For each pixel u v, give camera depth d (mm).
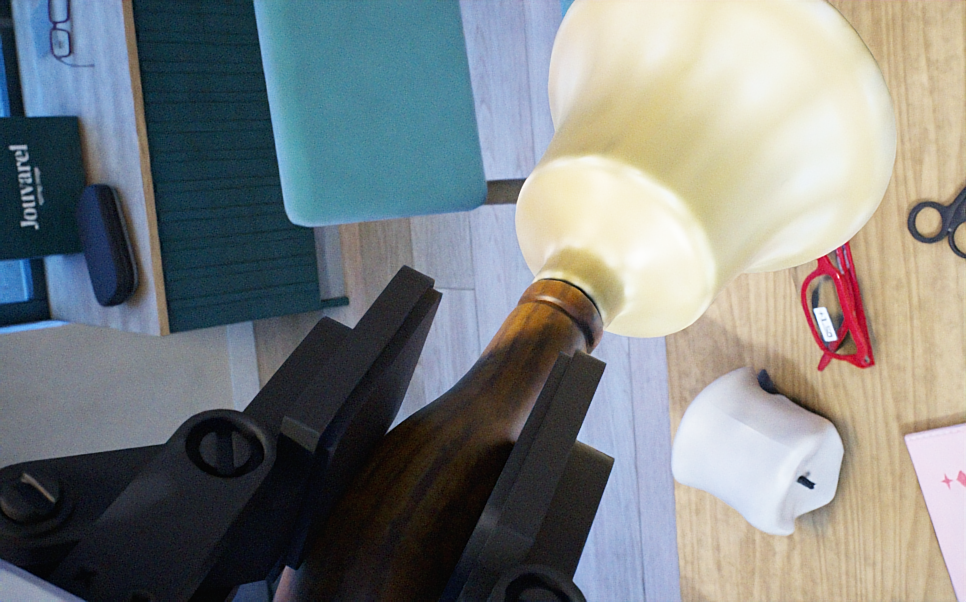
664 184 190
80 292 2424
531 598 121
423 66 989
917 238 544
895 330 563
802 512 600
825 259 566
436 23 1002
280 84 900
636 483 1782
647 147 194
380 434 165
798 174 209
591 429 1849
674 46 207
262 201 2245
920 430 560
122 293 2122
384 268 2287
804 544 627
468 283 2064
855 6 556
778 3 203
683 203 191
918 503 567
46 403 2481
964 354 536
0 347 2410
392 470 156
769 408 580
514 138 1903
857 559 601
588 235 195
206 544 113
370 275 2333
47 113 2434
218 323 2190
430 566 150
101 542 109
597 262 194
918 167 541
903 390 565
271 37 899
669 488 1725
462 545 154
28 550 112
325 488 136
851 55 204
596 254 194
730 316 647
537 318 184
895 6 539
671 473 1717
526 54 1850
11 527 112
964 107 519
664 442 1719
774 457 556
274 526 128
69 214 2270
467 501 156
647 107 201
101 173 2217
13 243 2195
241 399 2794
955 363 540
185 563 110
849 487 598
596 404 1831
